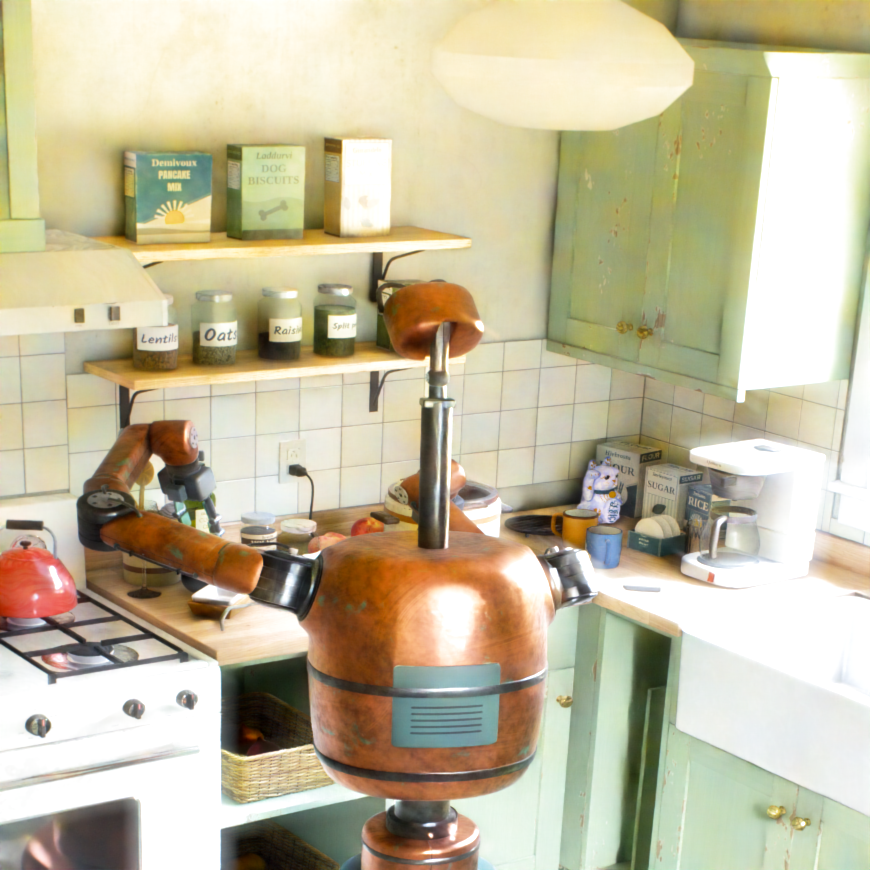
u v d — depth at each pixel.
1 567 4.089
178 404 4.443
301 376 4.334
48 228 4.127
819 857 4.138
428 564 3.364
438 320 3.301
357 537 3.539
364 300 4.627
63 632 4.056
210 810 4.080
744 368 4.443
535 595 3.454
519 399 4.985
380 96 4.456
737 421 4.957
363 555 3.405
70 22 3.995
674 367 4.606
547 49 2.008
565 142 4.744
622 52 2.020
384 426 4.782
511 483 5.069
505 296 4.853
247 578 3.468
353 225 4.363
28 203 3.761
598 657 4.571
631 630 4.580
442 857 3.609
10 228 3.756
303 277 4.513
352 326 4.436
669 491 4.984
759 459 4.479
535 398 5.013
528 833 4.704
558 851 4.772
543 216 4.830
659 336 4.624
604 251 4.727
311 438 4.676
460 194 4.671
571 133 4.720
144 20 4.081
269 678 4.704
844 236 4.467
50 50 3.993
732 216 4.369
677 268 4.541
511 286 4.852
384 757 3.439
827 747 4.003
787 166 4.295
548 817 4.711
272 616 4.204
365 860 3.670
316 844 4.690
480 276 4.789
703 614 4.360
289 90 4.324
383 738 3.424
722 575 4.535
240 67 4.239
